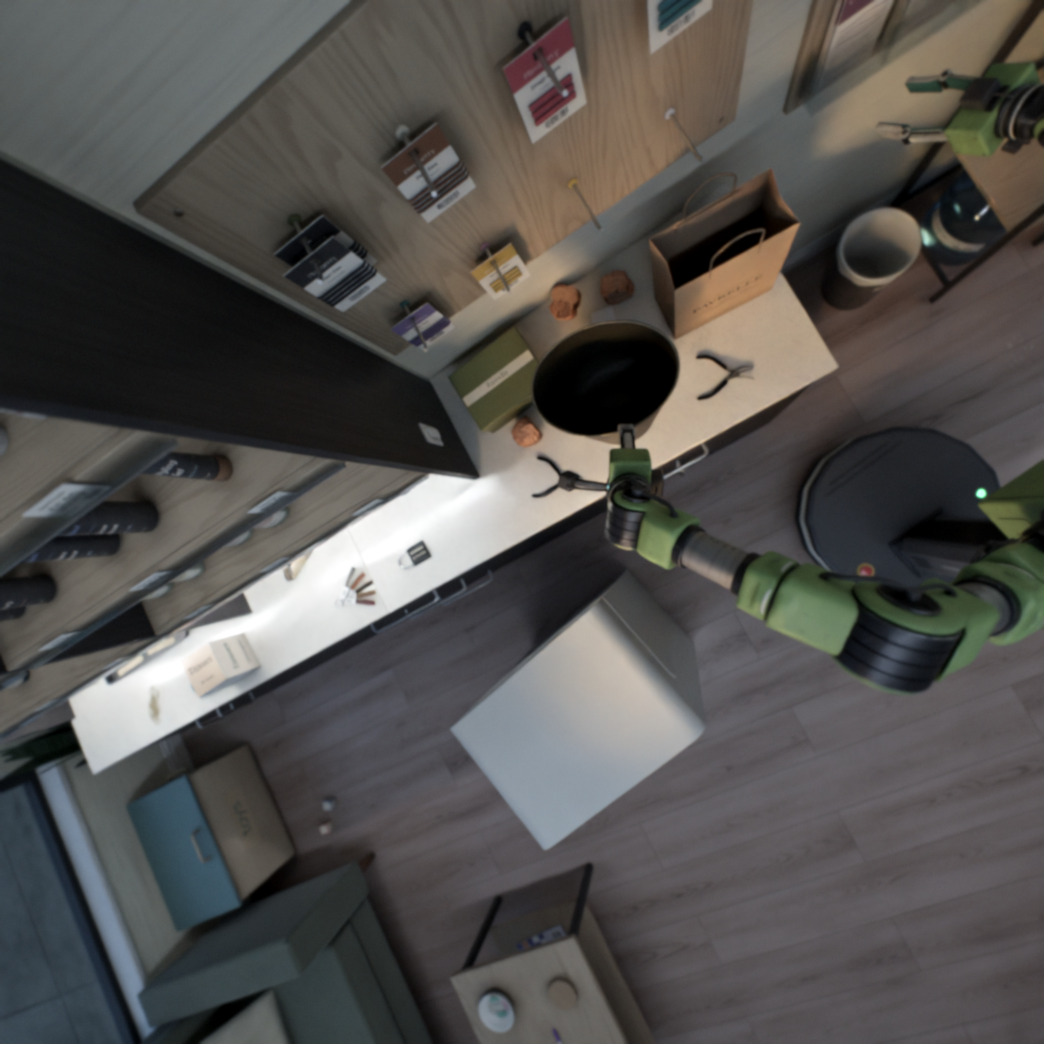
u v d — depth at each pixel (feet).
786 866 6.502
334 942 6.656
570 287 3.996
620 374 3.760
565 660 4.224
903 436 5.332
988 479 5.153
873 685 1.707
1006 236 4.573
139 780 8.126
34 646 3.143
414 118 2.169
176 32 1.596
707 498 6.644
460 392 4.167
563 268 3.917
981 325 5.849
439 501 4.538
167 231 2.166
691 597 6.722
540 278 3.891
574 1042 5.799
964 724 5.978
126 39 1.556
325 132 2.044
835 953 6.381
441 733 7.678
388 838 7.947
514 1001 5.972
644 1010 7.001
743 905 6.645
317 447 2.423
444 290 3.364
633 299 4.074
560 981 5.773
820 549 5.556
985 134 2.606
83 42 1.517
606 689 4.143
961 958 6.039
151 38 1.581
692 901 6.806
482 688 7.495
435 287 3.290
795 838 6.468
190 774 7.496
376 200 2.459
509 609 7.362
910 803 6.137
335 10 1.739
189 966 6.735
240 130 1.889
